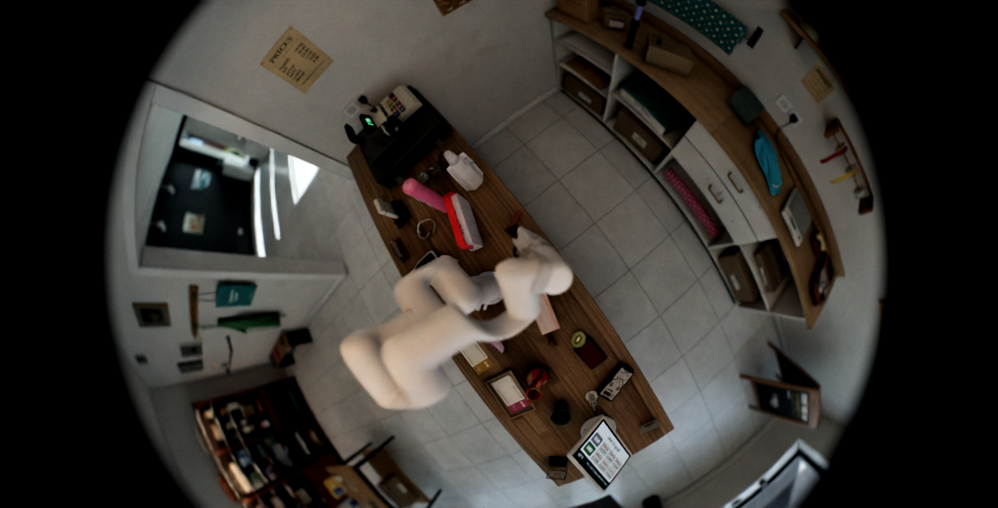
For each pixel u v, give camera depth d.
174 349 0.649
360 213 2.280
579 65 1.329
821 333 0.469
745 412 1.049
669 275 1.459
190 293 0.705
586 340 0.759
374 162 0.848
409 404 0.352
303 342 2.317
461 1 0.683
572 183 1.705
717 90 0.632
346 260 2.300
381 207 0.860
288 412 2.289
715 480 0.894
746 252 0.900
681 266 1.432
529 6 0.854
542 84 1.600
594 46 1.069
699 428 1.212
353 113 0.960
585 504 1.403
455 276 0.589
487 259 0.886
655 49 0.636
